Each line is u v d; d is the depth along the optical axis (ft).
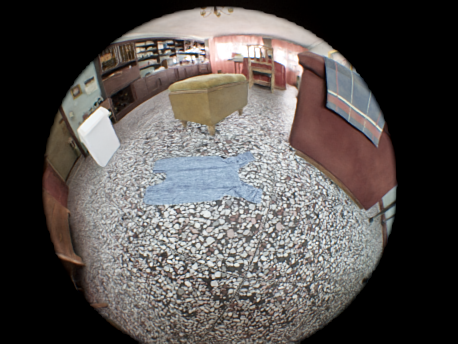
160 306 0.701
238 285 0.951
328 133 1.007
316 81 0.580
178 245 1.256
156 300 0.758
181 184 1.691
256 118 2.627
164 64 5.305
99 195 1.738
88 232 1.181
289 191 1.527
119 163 2.209
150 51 3.021
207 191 1.599
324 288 0.549
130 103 5.366
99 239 1.161
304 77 0.673
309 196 1.445
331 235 1.035
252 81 5.032
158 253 1.187
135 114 4.453
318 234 1.115
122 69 2.617
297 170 1.710
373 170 0.447
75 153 3.931
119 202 1.610
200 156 1.966
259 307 0.709
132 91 4.447
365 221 0.805
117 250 1.125
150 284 0.909
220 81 1.438
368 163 0.523
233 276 1.025
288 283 0.844
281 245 1.158
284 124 2.497
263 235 1.259
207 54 8.913
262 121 2.542
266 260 1.088
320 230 1.137
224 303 0.809
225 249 1.214
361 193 0.838
